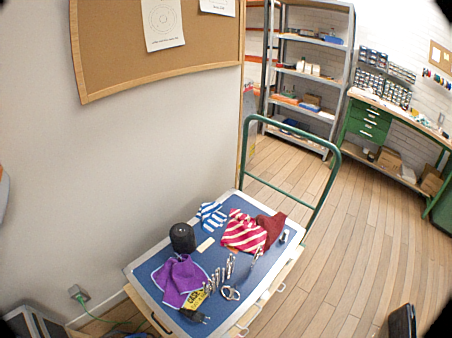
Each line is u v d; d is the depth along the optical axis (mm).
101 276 701
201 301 494
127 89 528
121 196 668
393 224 1230
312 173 1889
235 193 895
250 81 1636
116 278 787
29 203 371
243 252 648
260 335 733
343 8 1251
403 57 1118
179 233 590
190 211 1061
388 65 1264
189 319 429
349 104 1491
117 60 449
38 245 414
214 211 799
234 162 1209
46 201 424
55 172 431
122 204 684
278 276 874
